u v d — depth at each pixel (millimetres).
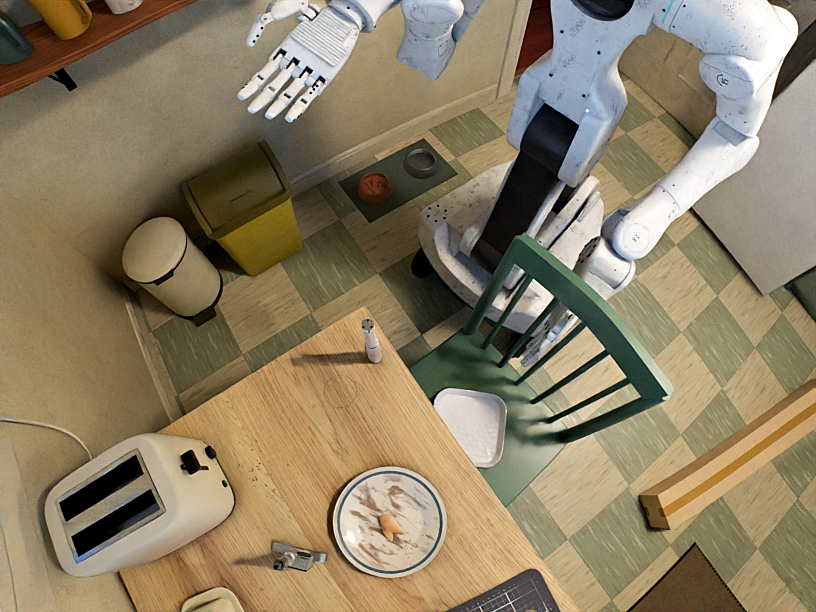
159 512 509
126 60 908
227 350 1555
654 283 1679
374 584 646
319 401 763
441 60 735
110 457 534
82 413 859
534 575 649
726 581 1226
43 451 653
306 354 795
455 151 1912
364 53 1392
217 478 658
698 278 1693
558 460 1421
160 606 609
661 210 719
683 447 1426
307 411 756
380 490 702
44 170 980
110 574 630
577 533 1324
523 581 645
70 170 1042
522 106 837
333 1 456
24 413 655
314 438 738
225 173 1262
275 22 1095
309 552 655
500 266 833
